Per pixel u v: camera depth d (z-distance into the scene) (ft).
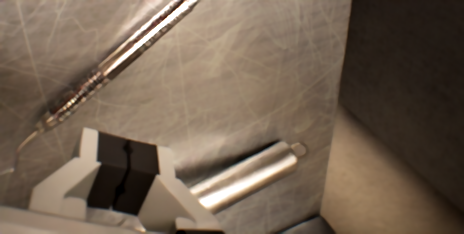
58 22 0.651
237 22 0.791
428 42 1.161
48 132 0.715
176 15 0.695
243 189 0.865
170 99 0.795
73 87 0.689
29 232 0.293
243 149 0.930
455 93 1.108
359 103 1.471
